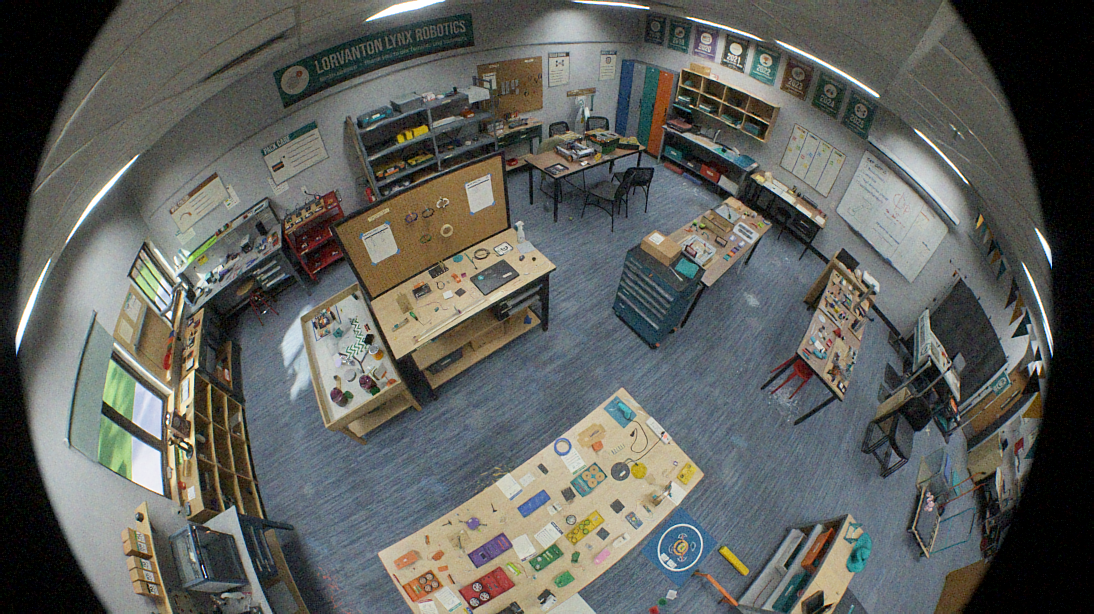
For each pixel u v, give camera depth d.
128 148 0.456
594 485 1.762
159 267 2.018
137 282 1.514
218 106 1.758
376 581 1.793
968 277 1.320
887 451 1.973
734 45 3.201
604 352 3.084
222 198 2.456
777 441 2.389
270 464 2.299
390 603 1.687
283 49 1.388
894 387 2.409
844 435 2.272
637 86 4.871
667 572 1.838
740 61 3.320
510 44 3.549
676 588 1.745
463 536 1.579
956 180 1.089
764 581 1.538
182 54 0.197
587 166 3.863
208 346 2.688
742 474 2.258
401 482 2.344
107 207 0.879
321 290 3.691
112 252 1.023
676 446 1.880
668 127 4.806
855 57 0.518
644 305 2.792
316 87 2.493
